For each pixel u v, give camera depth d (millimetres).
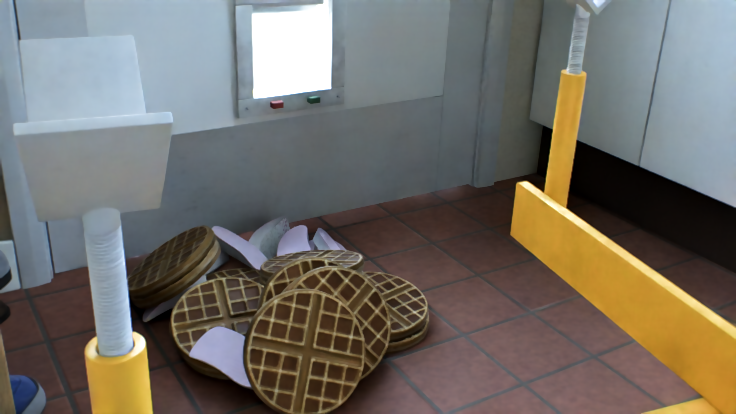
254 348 1068
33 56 214
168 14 1367
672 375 1239
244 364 1066
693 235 1618
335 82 1584
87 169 176
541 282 1492
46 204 190
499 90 1814
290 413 1070
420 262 1545
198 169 1507
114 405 221
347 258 1348
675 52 1514
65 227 1411
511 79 1840
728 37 1414
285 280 1180
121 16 1327
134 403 224
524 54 1832
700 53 1468
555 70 1796
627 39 1606
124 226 1471
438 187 1849
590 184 1838
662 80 1552
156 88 1405
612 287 482
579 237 507
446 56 1718
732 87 1425
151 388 1159
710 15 1436
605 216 1778
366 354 1171
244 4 1423
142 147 171
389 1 1591
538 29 1826
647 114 1599
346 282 1177
